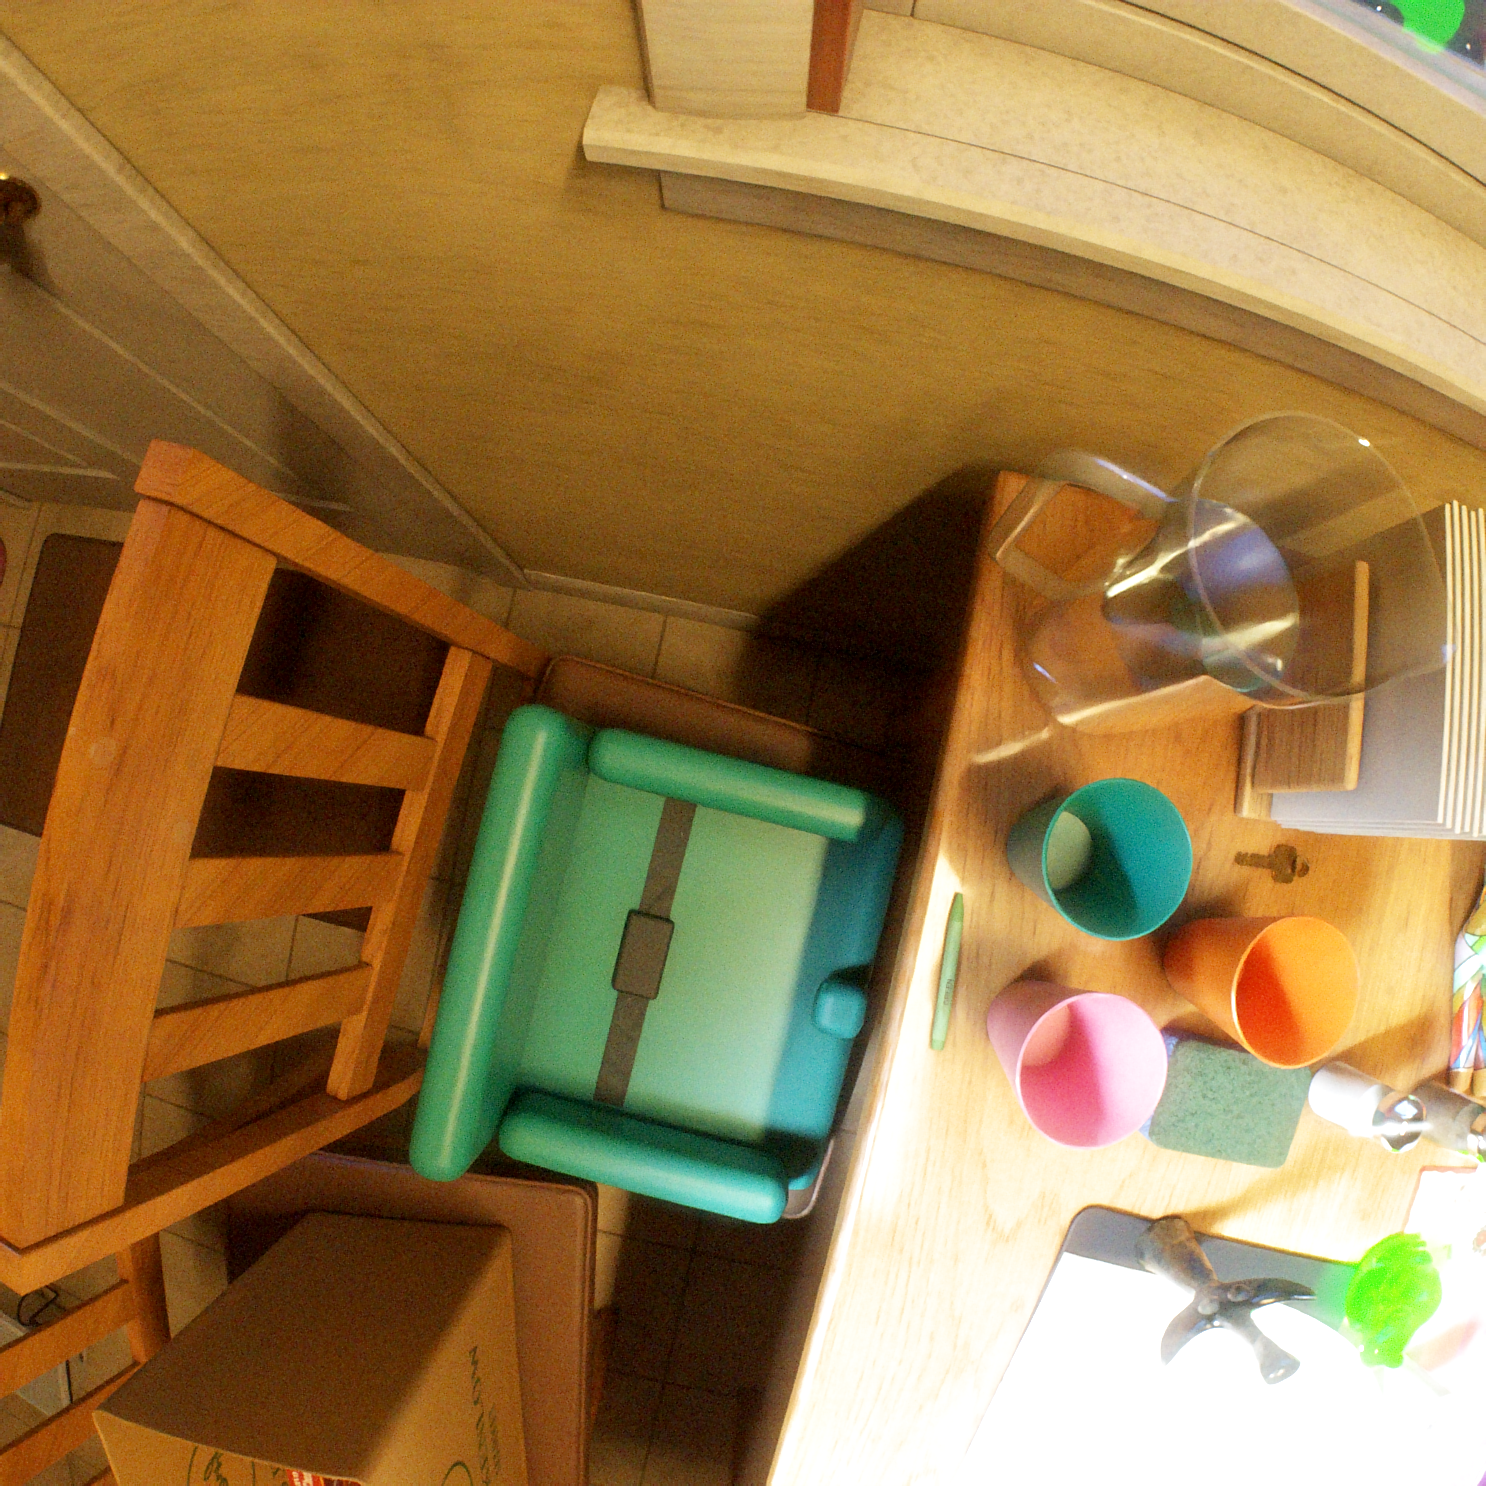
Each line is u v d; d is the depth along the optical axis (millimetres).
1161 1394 484
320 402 636
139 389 697
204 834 1259
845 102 283
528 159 337
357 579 491
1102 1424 484
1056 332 391
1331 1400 485
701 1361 1228
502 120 312
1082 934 500
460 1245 736
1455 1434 479
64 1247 365
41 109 253
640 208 363
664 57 254
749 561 923
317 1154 784
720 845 693
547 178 350
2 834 1268
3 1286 1190
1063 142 281
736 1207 616
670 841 691
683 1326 1230
